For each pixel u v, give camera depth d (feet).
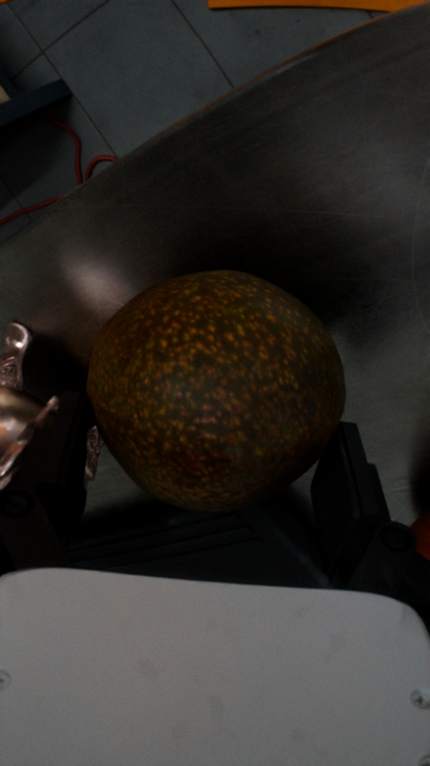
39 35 3.454
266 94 0.534
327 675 0.342
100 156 3.892
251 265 0.658
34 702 0.298
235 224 0.633
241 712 0.311
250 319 0.507
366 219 0.580
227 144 0.580
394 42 0.460
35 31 3.439
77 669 0.323
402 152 0.525
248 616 0.378
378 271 0.610
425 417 0.702
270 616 0.381
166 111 3.579
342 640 0.369
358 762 0.286
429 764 0.289
